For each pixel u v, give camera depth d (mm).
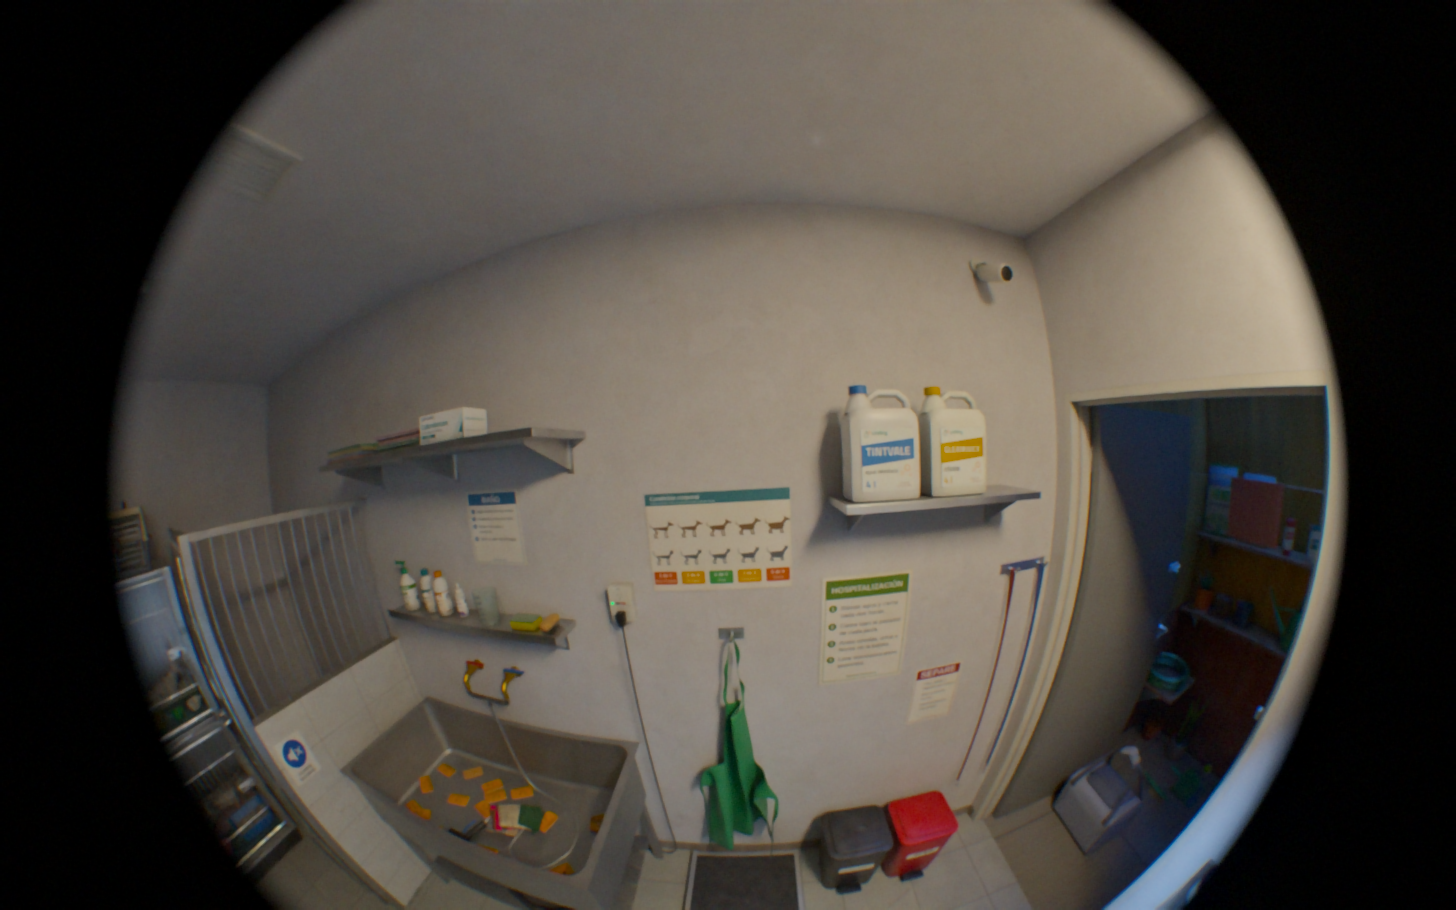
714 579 1070
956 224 899
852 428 841
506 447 1059
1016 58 205
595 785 1166
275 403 1118
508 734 1163
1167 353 434
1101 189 441
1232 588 623
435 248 817
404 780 851
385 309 1022
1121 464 833
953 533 1022
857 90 441
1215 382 295
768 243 951
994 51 215
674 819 1222
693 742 1152
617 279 984
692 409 1020
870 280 949
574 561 1089
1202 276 241
